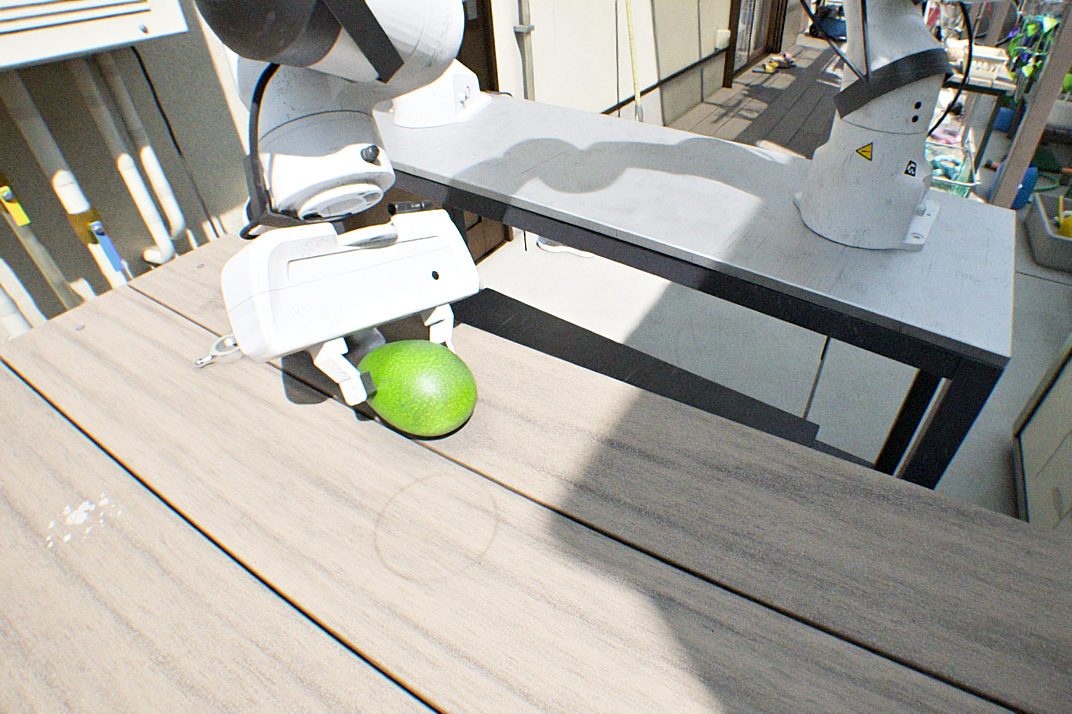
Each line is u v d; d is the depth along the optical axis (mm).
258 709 256
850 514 355
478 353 485
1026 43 4422
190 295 553
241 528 339
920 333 543
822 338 1806
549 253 2227
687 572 329
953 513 354
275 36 265
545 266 2148
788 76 4748
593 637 292
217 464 379
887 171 618
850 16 575
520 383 456
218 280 576
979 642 285
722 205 753
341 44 296
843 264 633
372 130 388
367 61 324
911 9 576
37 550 317
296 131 352
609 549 336
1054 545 331
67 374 450
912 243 658
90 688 257
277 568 318
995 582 313
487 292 1439
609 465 390
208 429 405
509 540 340
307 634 287
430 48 355
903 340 559
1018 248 2324
